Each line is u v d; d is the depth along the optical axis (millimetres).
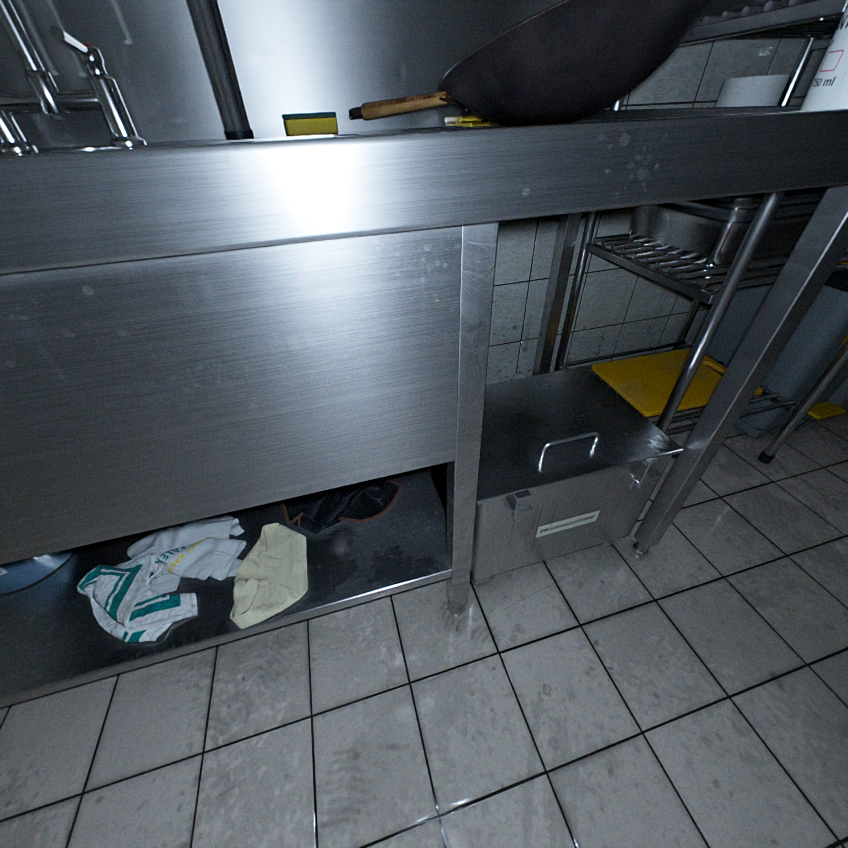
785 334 575
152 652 655
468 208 309
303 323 360
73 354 323
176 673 807
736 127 328
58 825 637
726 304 732
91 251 260
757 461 1217
